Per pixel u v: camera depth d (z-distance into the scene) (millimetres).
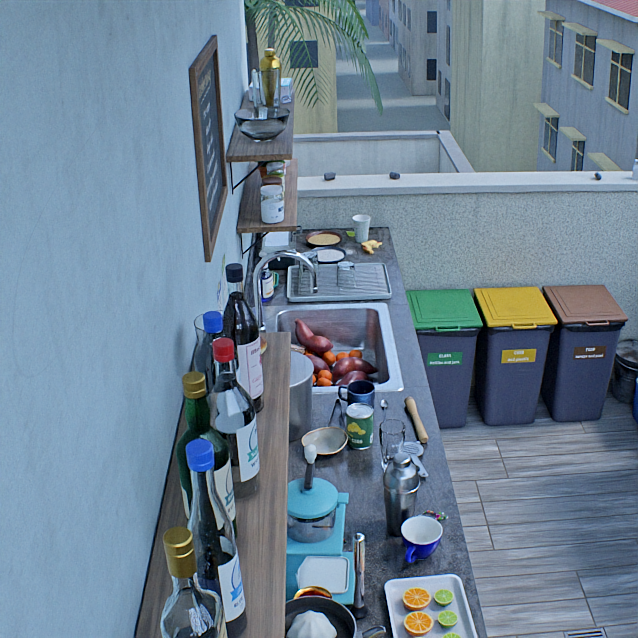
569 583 2998
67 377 891
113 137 1134
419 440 2365
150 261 1384
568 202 3826
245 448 1328
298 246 3689
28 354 767
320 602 1586
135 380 1236
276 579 1209
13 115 735
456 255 3945
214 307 2251
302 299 3187
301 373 2345
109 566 1018
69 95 918
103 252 1069
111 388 1086
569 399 3883
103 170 1076
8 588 672
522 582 3023
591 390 3860
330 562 1923
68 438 882
